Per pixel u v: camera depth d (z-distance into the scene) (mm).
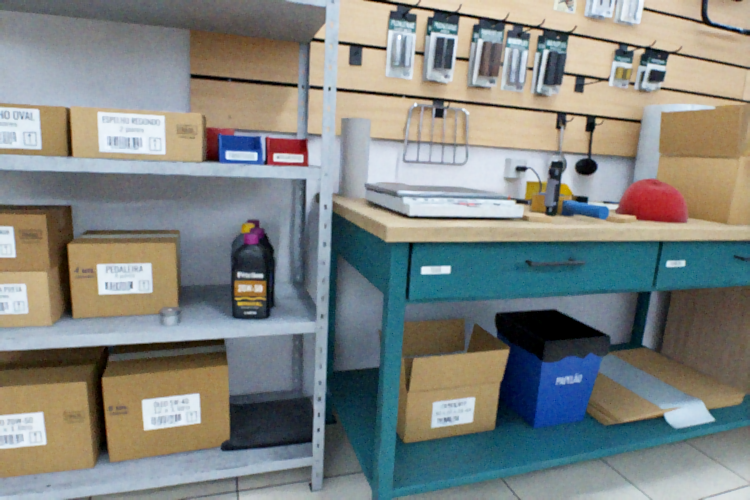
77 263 1193
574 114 1927
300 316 1335
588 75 1892
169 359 1369
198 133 1182
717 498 1444
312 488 1398
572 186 2004
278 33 1416
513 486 1470
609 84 1926
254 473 1332
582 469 1569
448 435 1384
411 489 1165
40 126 1109
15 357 1318
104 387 1244
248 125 1530
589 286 1197
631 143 2027
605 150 1991
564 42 1753
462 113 1753
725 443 1752
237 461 1336
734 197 1361
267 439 1433
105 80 1398
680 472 1570
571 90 1879
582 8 1819
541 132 1875
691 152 1477
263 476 1456
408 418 1328
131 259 1235
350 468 1519
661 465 1605
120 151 1140
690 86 2067
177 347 1455
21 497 1146
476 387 1379
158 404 1304
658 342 2368
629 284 1239
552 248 1136
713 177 1414
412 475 1206
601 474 1546
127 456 1303
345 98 1609
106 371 1274
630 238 1160
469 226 1013
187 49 1450
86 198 1448
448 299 1090
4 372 1228
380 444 1104
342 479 1464
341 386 1657
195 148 1187
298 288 1609
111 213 1478
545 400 1431
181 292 1491
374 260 1143
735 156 1349
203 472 1283
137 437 1302
